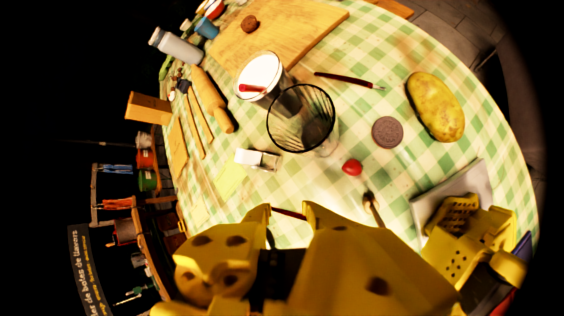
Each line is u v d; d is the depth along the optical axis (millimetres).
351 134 181
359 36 163
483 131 73
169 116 487
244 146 273
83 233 475
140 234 783
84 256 378
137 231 777
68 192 1393
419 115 132
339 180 188
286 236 226
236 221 283
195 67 351
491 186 64
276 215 236
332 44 188
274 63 138
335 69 188
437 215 102
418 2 385
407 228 138
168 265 2322
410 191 140
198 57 370
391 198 153
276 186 237
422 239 115
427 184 128
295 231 219
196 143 352
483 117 70
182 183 412
